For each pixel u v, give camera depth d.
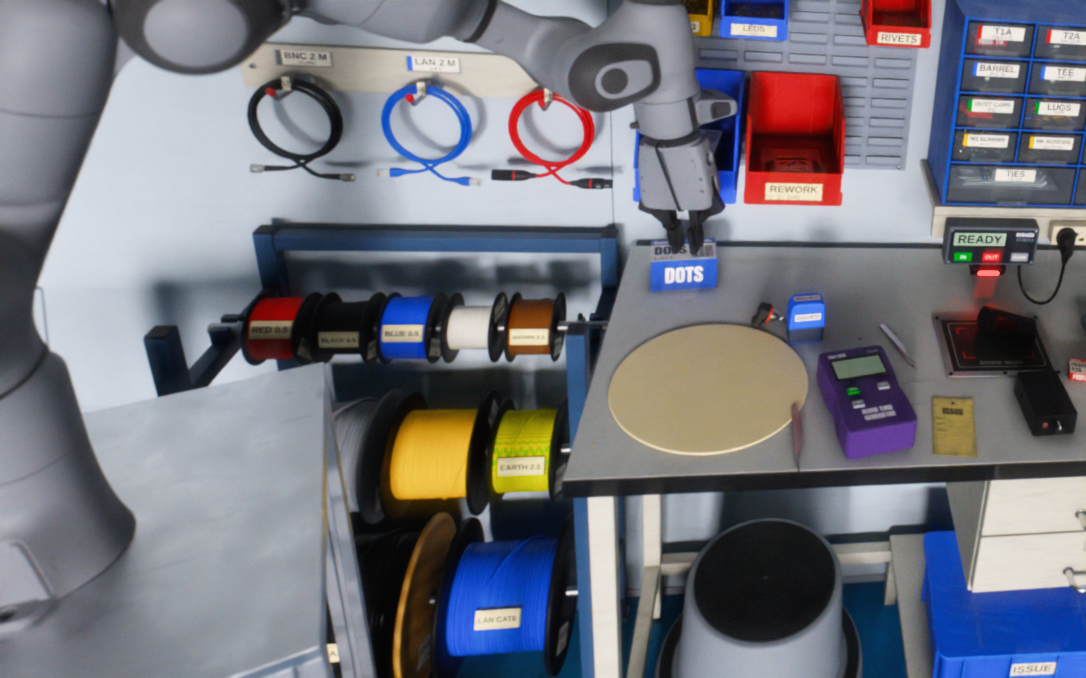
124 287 1.512
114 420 1.105
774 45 1.541
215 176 1.468
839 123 1.448
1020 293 1.609
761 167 1.483
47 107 0.768
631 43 1.105
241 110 1.436
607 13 1.476
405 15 0.914
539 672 1.784
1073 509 1.294
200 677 0.841
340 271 1.566
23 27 0.745
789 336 1.397
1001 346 1.455
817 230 1.694
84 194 1.444
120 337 1.544
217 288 1.540
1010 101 1.463
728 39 1.522
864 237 1.717
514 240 1.539
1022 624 1.649
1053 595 1.713
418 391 1.681
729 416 1.240
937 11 1.570
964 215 1.523
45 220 0.848
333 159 1.490
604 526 1.195
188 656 0.857
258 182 1.484
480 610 1.576
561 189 1.577
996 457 1.230
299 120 1.457
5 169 0.765
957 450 1.233
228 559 0.953
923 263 1.664
